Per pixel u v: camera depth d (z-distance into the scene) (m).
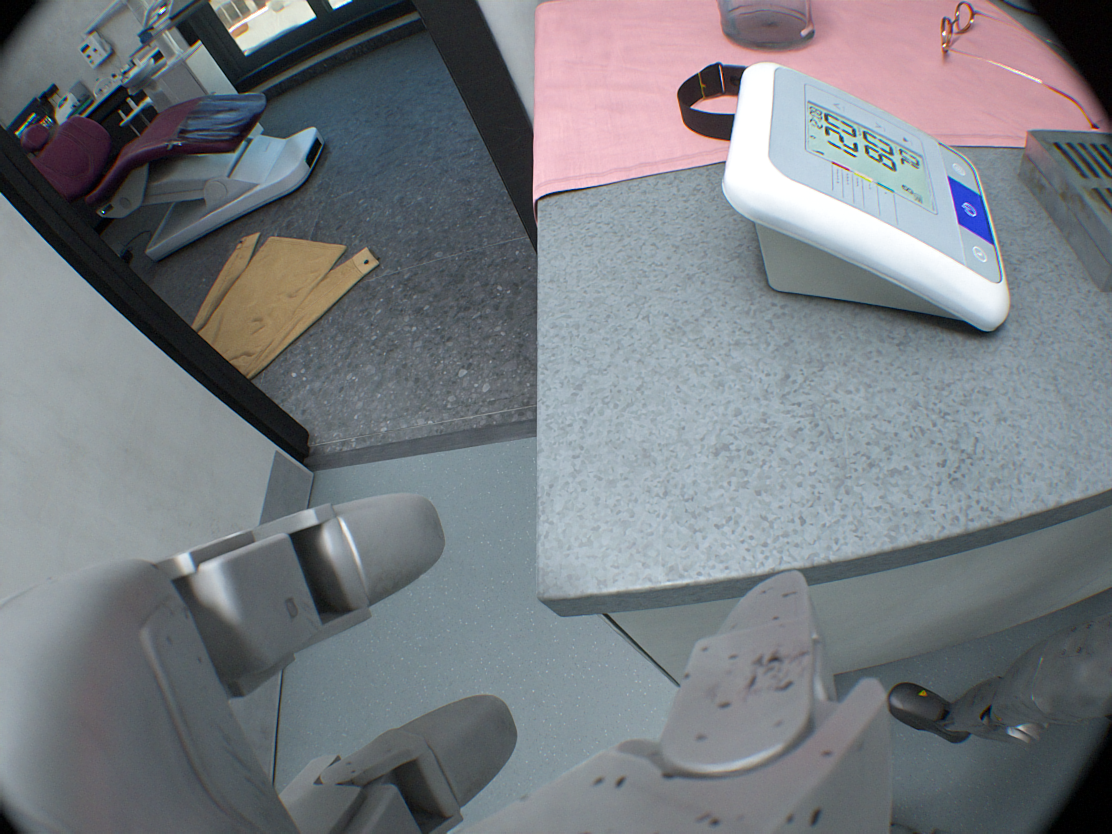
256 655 0.084
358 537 0.122
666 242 0.277
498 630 1.163
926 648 0.705
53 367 0.773
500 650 1.140
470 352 1.554
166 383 1.053
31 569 0.677
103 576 0.052
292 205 2.372
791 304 0.238
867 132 0.211
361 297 1.832
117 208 2.371
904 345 0.210
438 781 0.119
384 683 1.176
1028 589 0.415
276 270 2.098
